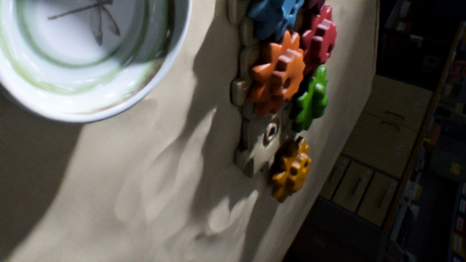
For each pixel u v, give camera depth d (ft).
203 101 0.792
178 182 0.798
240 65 0.861
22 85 0.386
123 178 0.652
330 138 1.754
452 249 6.755
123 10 0.509
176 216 0.830
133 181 0.676
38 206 0.519
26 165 0.487
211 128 0.849
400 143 7.102
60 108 0.426
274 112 0.957
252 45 0.842
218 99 0.840
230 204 1.045
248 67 0.850
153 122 0.677
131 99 0.504
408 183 6.492
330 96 1.557
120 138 0.619
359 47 1.725
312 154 1.581
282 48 0.880
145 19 0.541
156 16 0.548
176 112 0.725
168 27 0.553
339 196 6.718
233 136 0.948
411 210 6.505
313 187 1.760
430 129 7.486
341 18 1.390
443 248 7.218
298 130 1.163
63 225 0.566
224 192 0.993
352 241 7.414
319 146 1.636
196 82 0.752
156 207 0.757
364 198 6.536
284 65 0.861
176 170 0.780
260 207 1.248
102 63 0.501
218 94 0.834
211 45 0.759
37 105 0.393
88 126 0.557
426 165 8.251
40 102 0.401
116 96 0.499
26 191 0.497
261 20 0.776
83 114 0.447
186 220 0.871
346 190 6.760
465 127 7.373
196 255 0.964
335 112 1.695
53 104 0.420
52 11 0.426
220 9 0.750
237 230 1.141
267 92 0.876
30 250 0.527
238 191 1.065
